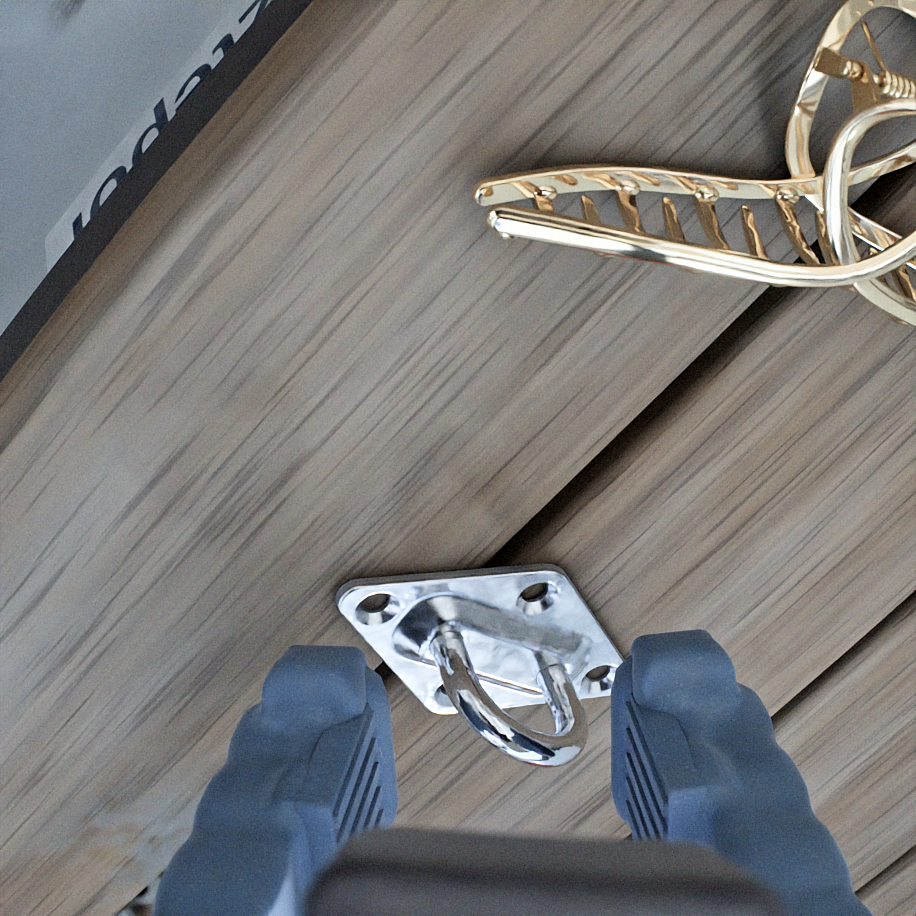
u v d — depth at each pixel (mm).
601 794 323
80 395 221
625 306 239
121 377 221
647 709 232
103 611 250
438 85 205
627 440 262
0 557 237
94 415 224
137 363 221
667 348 247
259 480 241
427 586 263
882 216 241
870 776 351
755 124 223
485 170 216
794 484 276
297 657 237
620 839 88
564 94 211
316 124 204
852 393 265
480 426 247
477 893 69
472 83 206
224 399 229
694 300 242
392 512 253
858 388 265
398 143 209
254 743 232
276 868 202
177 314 217
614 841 86
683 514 273
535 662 278
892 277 243
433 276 225
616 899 69
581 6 202
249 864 201
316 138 205
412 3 196
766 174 229
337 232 216
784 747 331
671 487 268
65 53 493
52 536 237
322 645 269
